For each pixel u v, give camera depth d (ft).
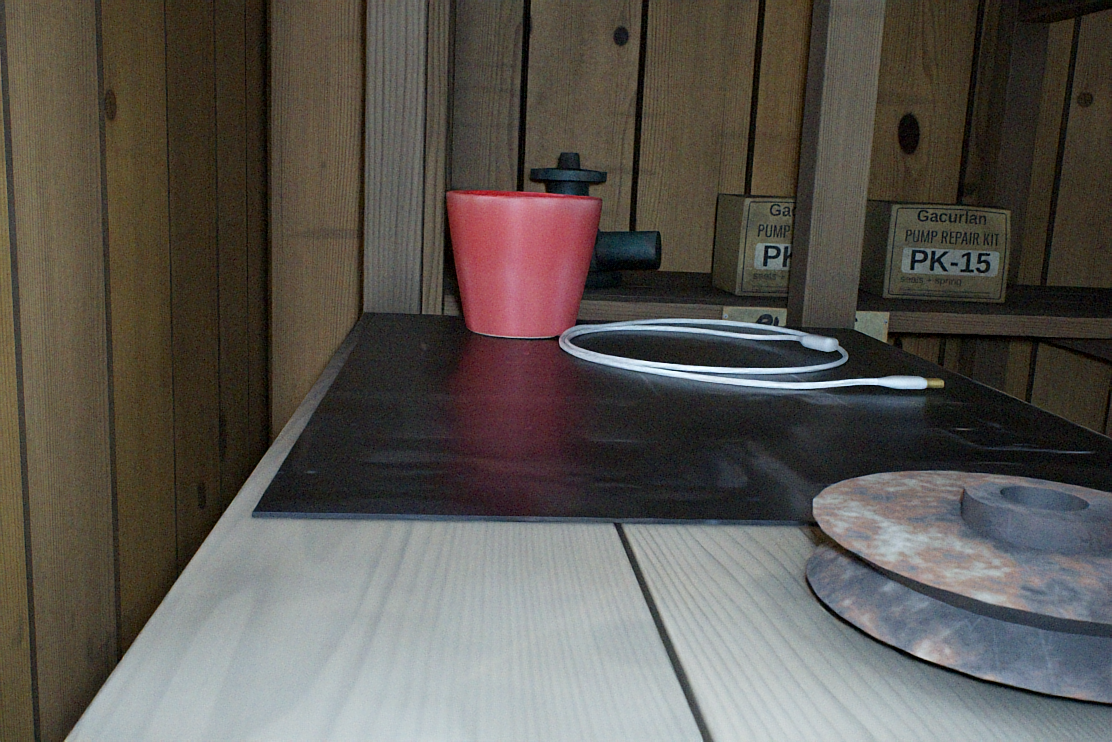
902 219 3.589
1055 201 4.612
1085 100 4.533
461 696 0.773
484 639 0.868
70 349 2.002
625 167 4.422
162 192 2.568
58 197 1.921
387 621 0.894
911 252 3.607
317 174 3.876
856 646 0.887
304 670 0.801
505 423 1.572
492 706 0.761
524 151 4.378
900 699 0.799
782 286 3.513
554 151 4.385
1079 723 0.776
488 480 1.282
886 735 0.746
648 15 4.318
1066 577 0.820
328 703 0.754
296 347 3.989
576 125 4.373
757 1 4.344
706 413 1.701
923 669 0.851
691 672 0.828
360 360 2.016
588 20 4.298
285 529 1.103
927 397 1.914
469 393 1.768
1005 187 4.354
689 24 4.338
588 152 4.398
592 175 3.526
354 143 3.866
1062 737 0.755
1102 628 0.762
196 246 2.920
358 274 3.957
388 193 2.676
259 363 3.888
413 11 2.598
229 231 3.322
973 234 3.598
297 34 3.779
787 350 2.371
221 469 3.312
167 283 2.635
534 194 2.572
